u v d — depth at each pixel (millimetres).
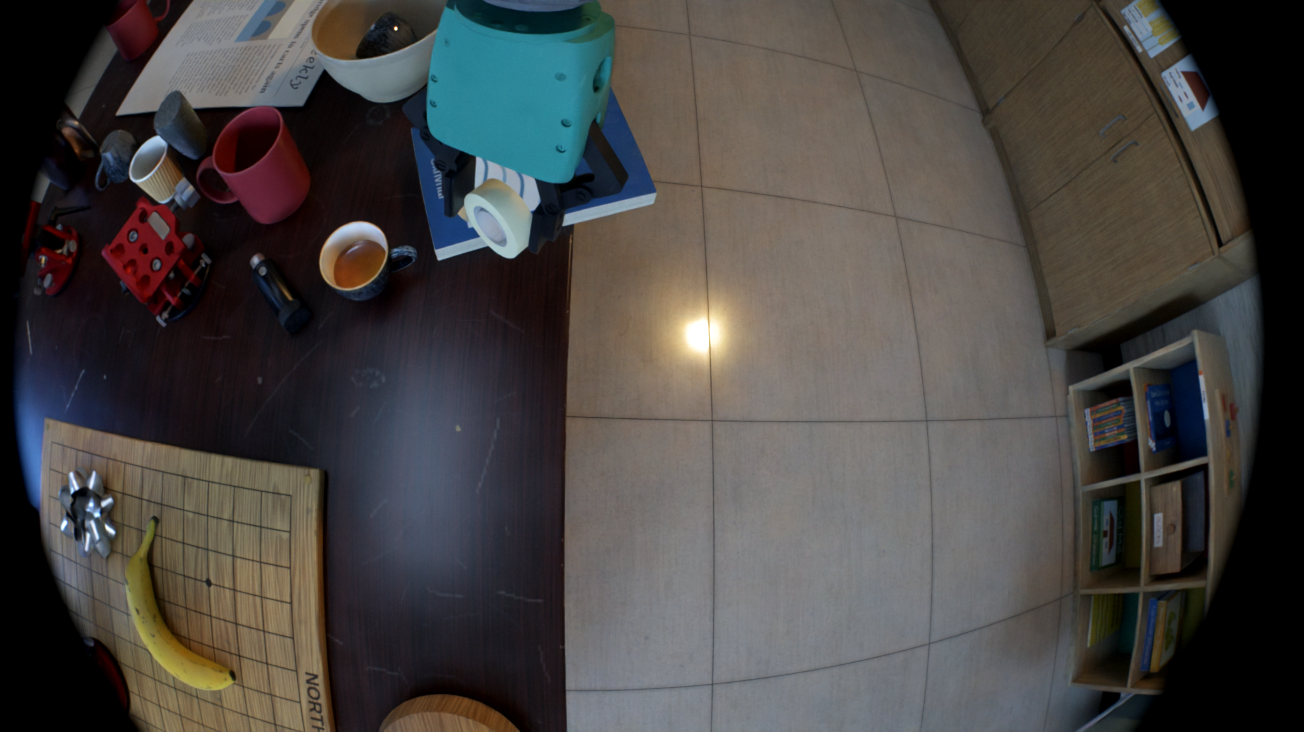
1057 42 1278
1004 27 1526
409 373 472
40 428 357
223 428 423
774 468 1270
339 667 385
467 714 352
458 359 483
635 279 1345
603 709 1052
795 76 1649
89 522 320
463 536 441
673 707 1075
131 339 420
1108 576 1283
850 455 1309
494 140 300
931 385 1406
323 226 495
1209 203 792
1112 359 1538
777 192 1490
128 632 318
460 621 419
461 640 415
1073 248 1365
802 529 1239
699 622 1143
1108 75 1082
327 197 504
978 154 1730
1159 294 1051
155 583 346
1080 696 1201
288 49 542
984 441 1390
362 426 451
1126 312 1197
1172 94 857
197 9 545
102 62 1266
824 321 1400
